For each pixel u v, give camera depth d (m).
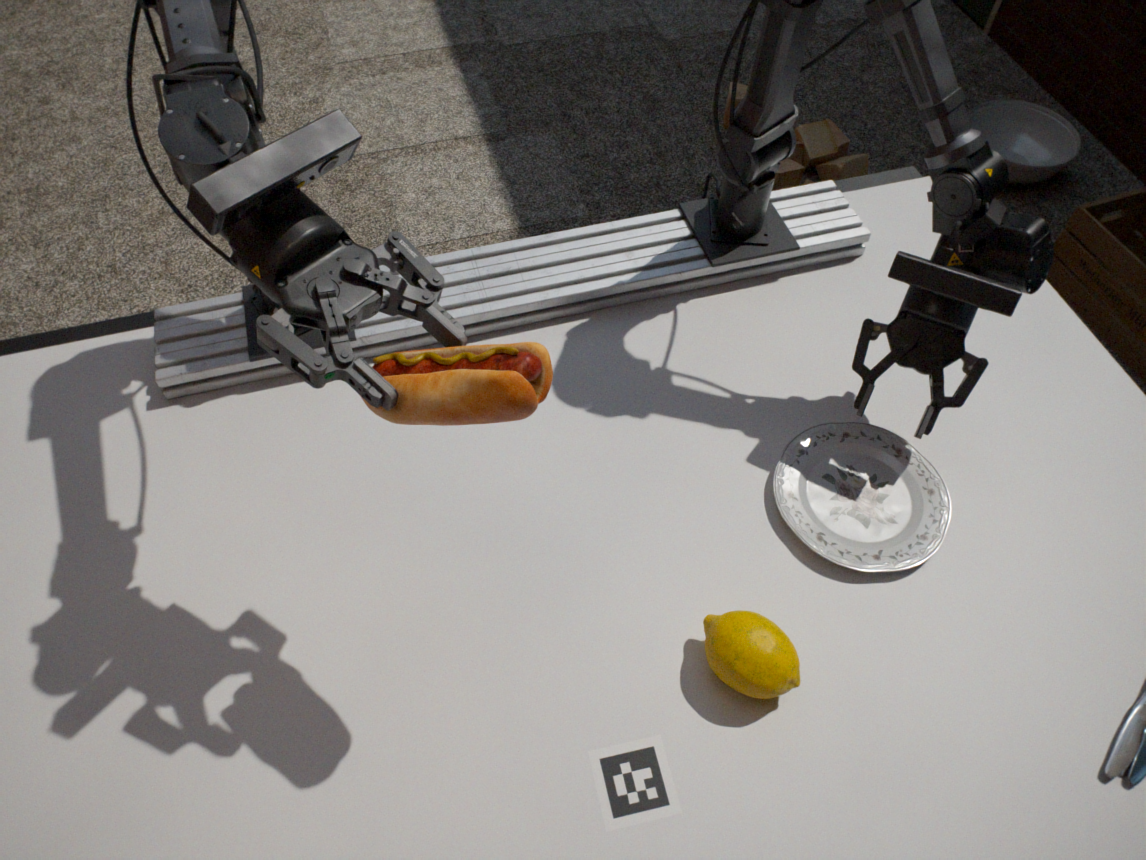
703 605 0.878
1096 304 2.256
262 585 0.884
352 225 2.489
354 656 0.841
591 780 0.776
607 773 0.780
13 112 2.790
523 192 2.581
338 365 0.582
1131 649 0.856
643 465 0.977
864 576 0.899
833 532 0.920
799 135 2.604
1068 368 1.071
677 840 0.748
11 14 3.142
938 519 0.924
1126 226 2.370
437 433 1.000
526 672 0.834
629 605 0.877
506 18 3.159
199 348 1.018
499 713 0.811
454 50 3.034
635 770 0.782
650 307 1.122
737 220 1.106
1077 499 0.958
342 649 0.845
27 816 0.752
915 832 0.754
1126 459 0.991
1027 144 2.717
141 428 0.998
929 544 0.905
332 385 1.039
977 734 0.805
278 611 0.868
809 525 0.918
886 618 0.872
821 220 1.167
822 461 0.974
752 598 0.883
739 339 1.092
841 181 1.284
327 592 0.881
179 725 0.800
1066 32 2.801
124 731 0.796
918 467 0.963
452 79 2.924
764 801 0.768
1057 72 2.874
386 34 3.085
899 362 0.922
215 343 1.025
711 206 1.166
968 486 0.966
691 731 0.803
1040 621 0.872
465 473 0.968
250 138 0.562
